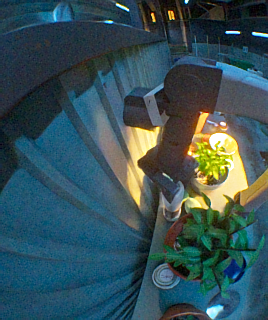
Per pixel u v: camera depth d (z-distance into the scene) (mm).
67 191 147
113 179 281
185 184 301
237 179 472
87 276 180
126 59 294
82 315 126
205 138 606
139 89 188
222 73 91
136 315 238
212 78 100
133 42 283
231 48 2410
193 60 112
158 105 166
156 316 224
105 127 249
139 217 512
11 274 57
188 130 179
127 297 399
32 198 109
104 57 214
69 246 150
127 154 349
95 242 219
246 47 1662
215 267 146
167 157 227
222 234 170
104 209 235
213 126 713
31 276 80
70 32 91
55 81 117
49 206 130
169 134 196
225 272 220
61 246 134
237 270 208
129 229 367
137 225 490
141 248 582
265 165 1267
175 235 315
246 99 100
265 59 1196
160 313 231
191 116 142
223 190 466
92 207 197
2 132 69
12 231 76
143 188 508
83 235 187
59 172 136
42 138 121
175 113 148
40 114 114
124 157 346
